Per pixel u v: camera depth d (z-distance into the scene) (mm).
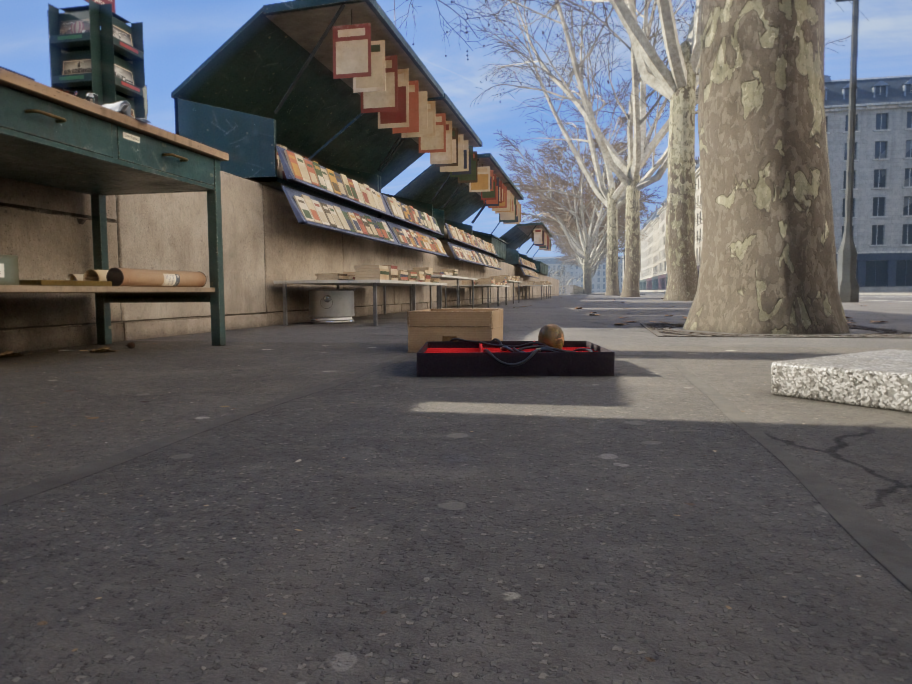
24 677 352
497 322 2353
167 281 2332
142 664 364
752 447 859
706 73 3348
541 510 616
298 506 632
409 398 1275
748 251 3167
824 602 431
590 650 375
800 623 404
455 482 709
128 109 2059
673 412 1110
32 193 2444
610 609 424
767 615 414
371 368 1781
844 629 397
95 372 1735
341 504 638
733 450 843
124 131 2065
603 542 537
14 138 1699
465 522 586
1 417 1104
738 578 468
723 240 3294
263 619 413
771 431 956
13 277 1724
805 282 3076
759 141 3117
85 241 2700
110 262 2840
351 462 796
